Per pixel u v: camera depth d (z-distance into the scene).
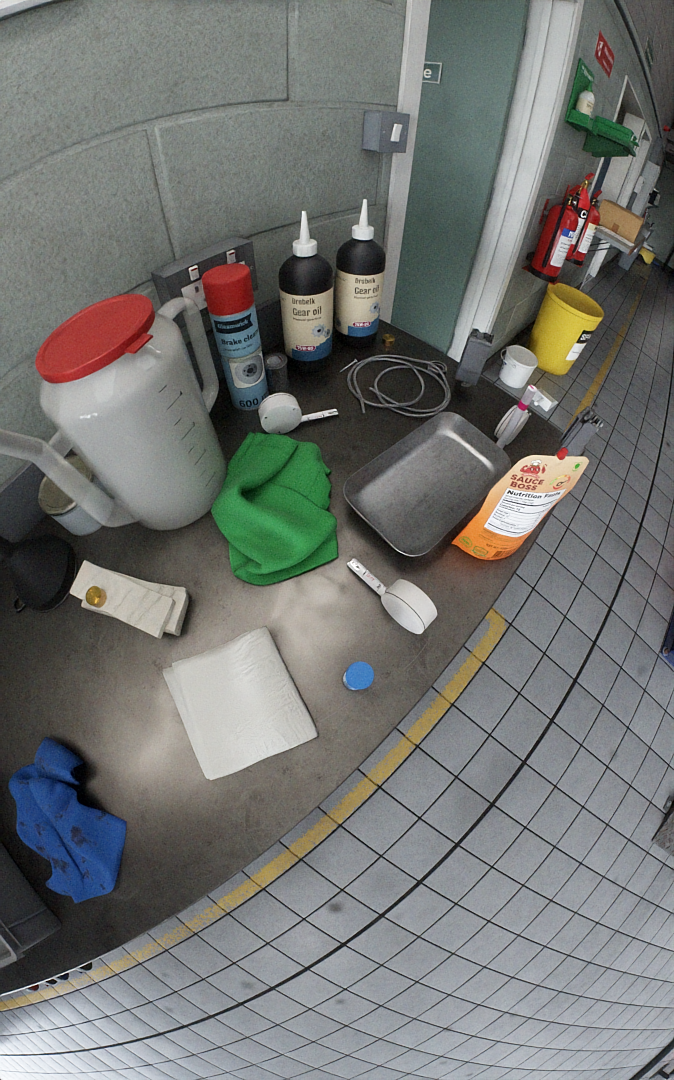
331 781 0.337
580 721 1.113
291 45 0.200
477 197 1.019
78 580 0.390
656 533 1.518
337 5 0.149
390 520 0.480
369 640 0.414
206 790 0.323
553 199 1.059
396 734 1.121
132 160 0.241
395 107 0.379
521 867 0.843
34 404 0.370
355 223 0.572
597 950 0.533
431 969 0.625
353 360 0.642
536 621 1.313
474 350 0.526
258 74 0.225
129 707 0.360
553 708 1.146
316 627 0.420
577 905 0.704
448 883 0.837
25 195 0.181
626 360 2.283
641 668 1.196
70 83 0.107
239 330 0.437
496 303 1.396
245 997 0.525
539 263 1.247
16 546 0.356
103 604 0.378
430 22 0.416
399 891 0.830
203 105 0.230
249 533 0.450
